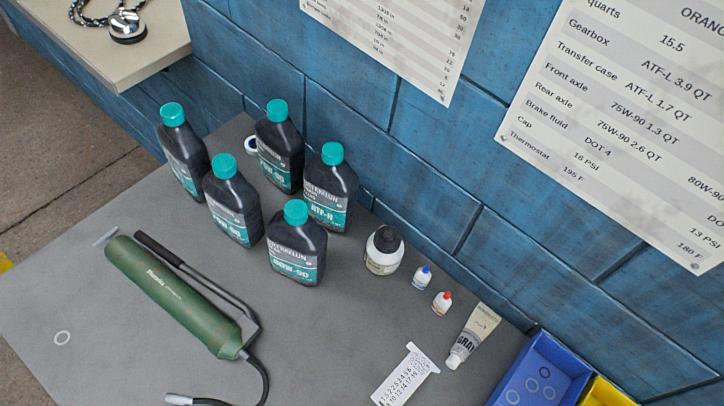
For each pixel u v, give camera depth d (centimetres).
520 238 77.4
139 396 81.1
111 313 88.0
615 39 47.9
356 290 95.4
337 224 98.6
